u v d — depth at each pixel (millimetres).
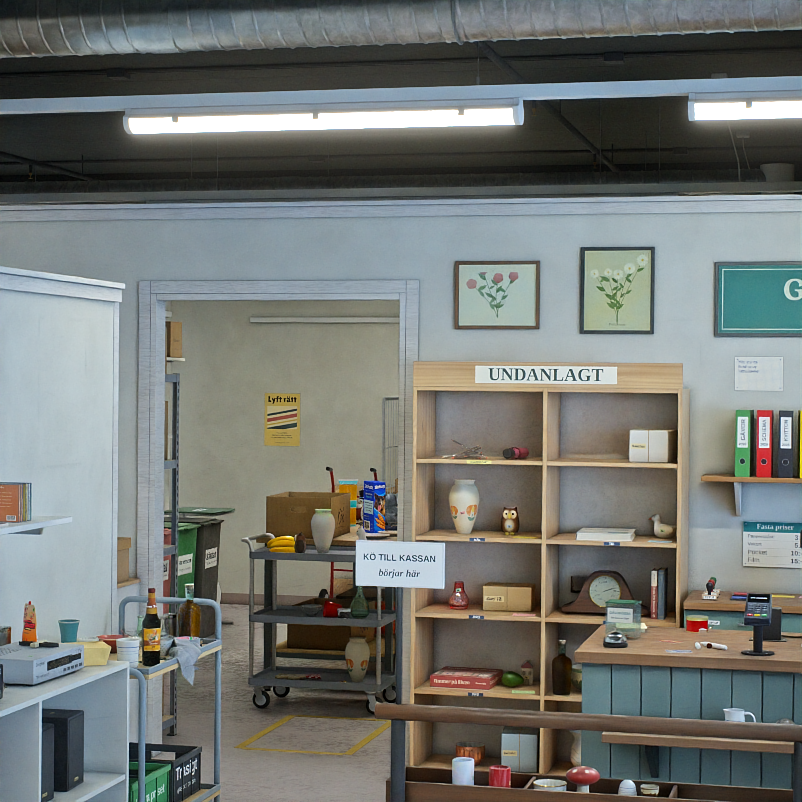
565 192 10005
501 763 8098
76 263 8897
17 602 6439
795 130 12105
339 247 8581
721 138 12536
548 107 10032
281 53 9428
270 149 13377
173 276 8779
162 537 8905
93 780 6119
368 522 11091
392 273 8521
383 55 9457
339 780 8351
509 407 8383
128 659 6425
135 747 7112
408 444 8498
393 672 10391
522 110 6677
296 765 8666
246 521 14801
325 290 8587
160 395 8856
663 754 6146
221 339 14838
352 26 5870
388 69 9882
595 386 7899
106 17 6044
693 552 8202
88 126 12244
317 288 8596
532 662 8368
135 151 13573
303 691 10721
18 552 6442
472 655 8435
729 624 7723
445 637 8464
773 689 6057
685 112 11347
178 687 10818
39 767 5559
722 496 8169
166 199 10557
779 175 10839
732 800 4846
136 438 8831
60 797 5867
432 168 14409
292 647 10751
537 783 4899
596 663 6197
